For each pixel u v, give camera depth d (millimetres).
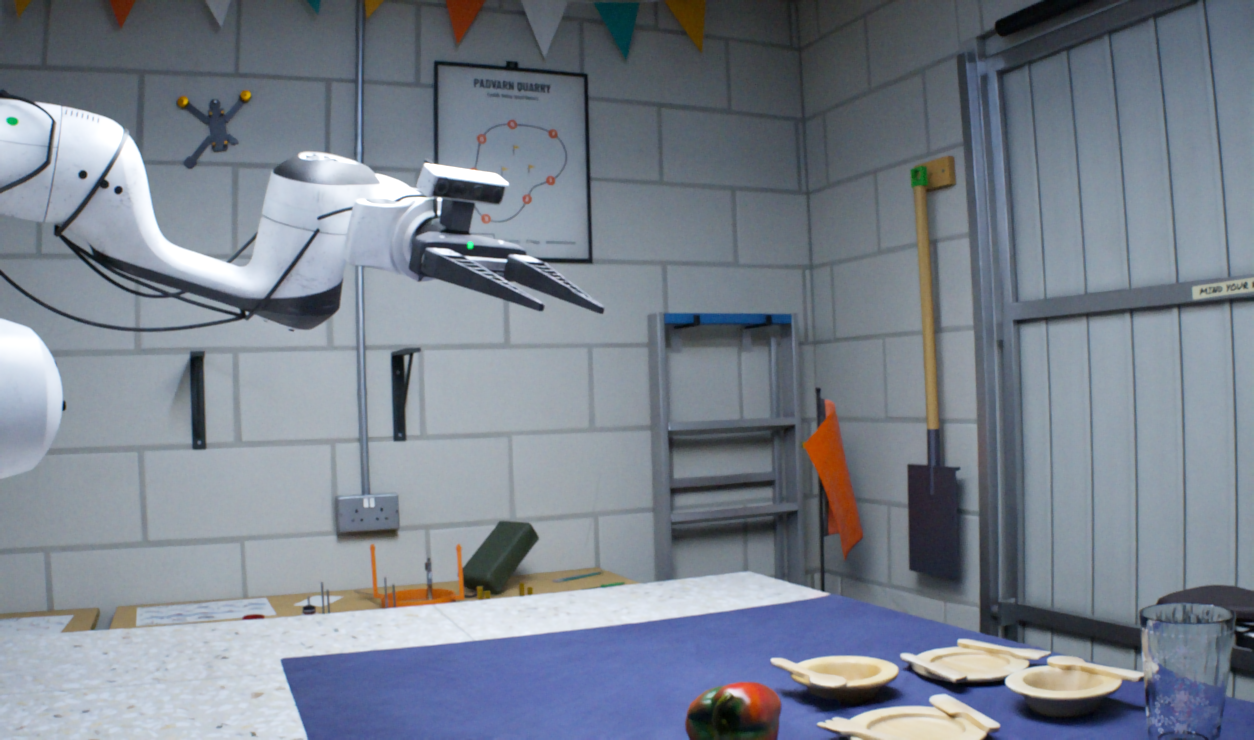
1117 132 2015
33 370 568
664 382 2682
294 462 2394
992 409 2324
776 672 1173
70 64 2186
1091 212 2099
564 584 2467
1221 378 1818
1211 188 1820
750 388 2917
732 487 2886
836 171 2880
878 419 2744
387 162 2502
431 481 2532
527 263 986
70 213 864
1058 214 2185
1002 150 2304
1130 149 1993
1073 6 2035
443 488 2544
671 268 2823
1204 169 1832
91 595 2187
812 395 3004
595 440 2717
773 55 2982
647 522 2775
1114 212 2041
